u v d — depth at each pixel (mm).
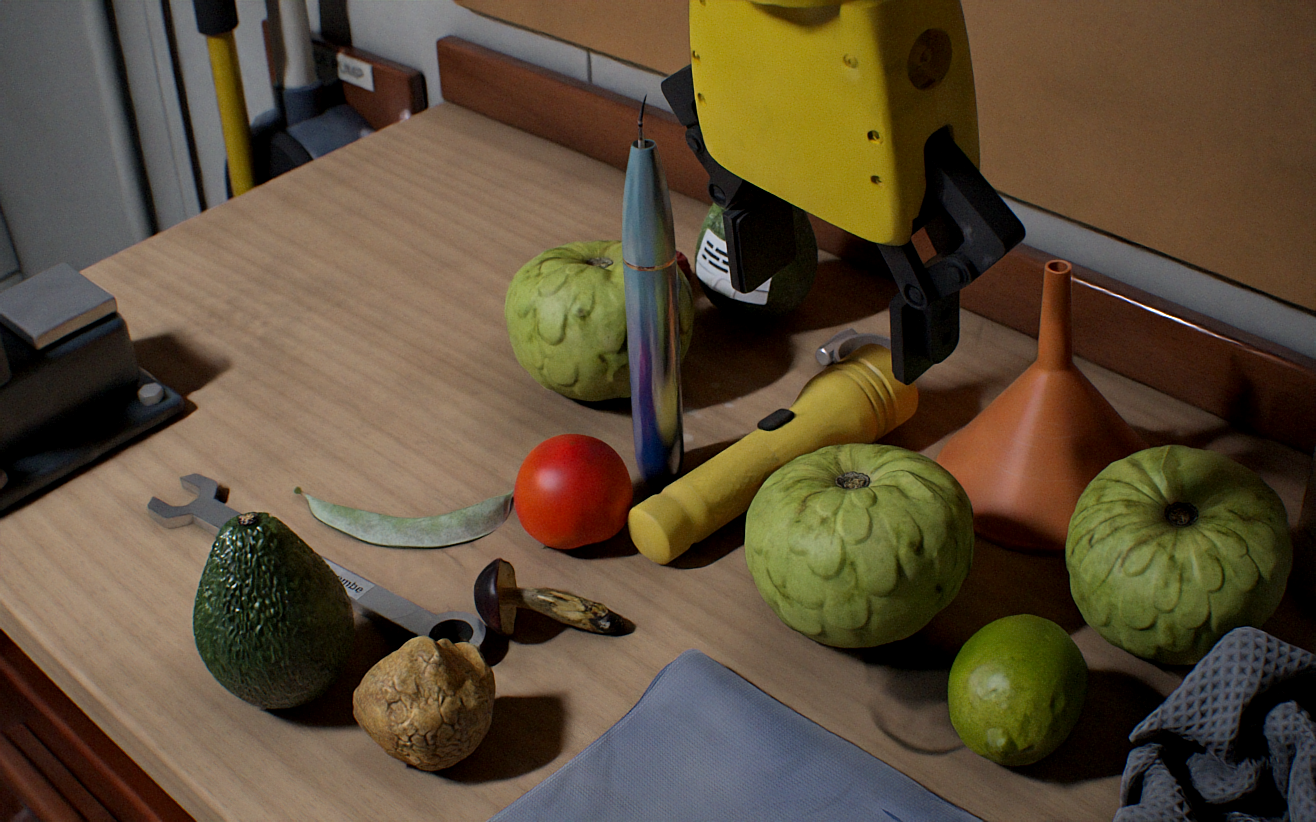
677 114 639
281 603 667
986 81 876
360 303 994
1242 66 761
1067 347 773
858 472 724
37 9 1721
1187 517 689
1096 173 853
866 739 687
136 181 1679
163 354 956
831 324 953
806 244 919
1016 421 788
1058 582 763
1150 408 873
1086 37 818
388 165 1146
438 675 657
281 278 1023
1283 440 836
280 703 690
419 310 984
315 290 1009
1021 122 872
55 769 839
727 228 639
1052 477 778
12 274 2101
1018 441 786
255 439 882
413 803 667
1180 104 796
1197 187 811
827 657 729
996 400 812
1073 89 838
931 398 889
